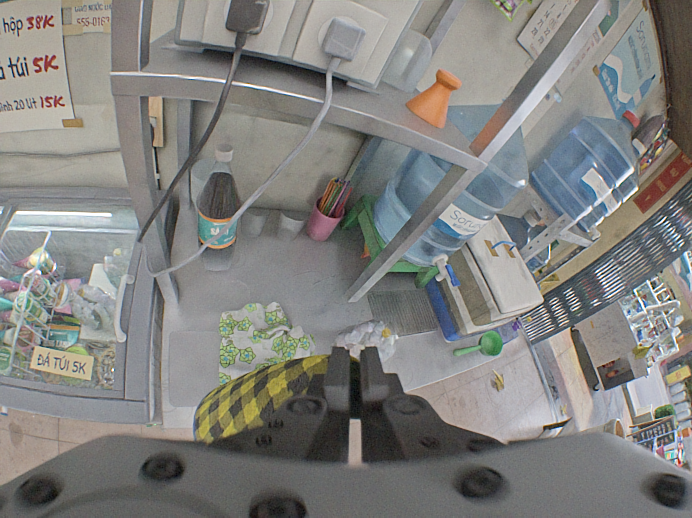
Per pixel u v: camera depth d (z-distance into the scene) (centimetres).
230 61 23.2
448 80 30.0
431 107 33.2
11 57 18.3
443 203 43.1
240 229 71.9
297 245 76.7
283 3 18.0
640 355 173.5
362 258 83.8
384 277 82.8
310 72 29.0
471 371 173.7
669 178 97.4
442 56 48.6
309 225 77.9
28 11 14.2
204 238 51.5
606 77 50.2
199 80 18.9
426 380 66.5
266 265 68.7
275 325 57.4
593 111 63.9
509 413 162.6
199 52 22.5
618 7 28.0
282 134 60.4
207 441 14.1
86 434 68.9
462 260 72.6
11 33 14.8
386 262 56.9
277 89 22.0
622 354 199.1
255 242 71.5
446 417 144.4
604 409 216.8
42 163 41.2
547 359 220.1
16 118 28.5
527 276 72.5
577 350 259.6
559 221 67.2
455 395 156.6
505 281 64.3
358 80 27.9
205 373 47.2
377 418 6.1
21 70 21.9
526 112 28.3
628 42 36.6
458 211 51.1
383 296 77.5
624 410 239.7
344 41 20.8
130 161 23.3
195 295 56.2
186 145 51.8
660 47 32.7
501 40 44.5
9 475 34.0
